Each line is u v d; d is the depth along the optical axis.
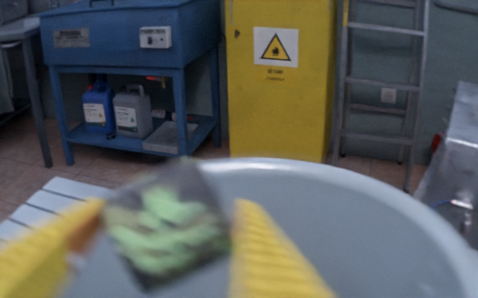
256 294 0.106
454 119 0.838
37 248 0.125
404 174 2.225
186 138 2.044
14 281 0.104
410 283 0.277
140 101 2.164
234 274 0.374
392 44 2.063
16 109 2.802
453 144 0.755
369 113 2.279
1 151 2.587
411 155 1.973
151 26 1.789
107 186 2.184
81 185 0.818
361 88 2.230
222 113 2.572
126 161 2.426
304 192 0.334
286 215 0.347
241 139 2.083
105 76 2.606
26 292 0.111
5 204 2.014
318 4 1.670
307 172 0.329
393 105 2.212
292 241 0.355
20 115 3.172
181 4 1.720
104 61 1.949
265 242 0.142
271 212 0.348
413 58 2.013
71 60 2.009
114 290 0.300
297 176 0.331
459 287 0.215
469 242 0.811
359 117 2.309
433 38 1.969
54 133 2.815
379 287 0.311
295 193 0.337
